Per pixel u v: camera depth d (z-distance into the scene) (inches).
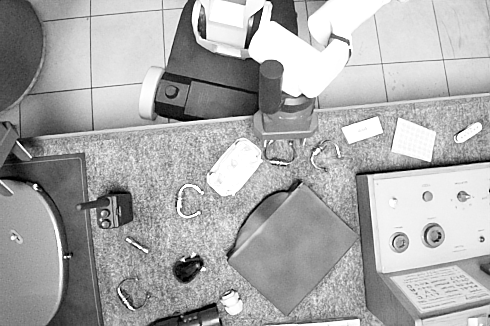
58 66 63.13
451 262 34.79
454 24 78.52
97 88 63.98
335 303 35.91
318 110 38.35
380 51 74.58
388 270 33.79
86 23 65.01
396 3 76.64
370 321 36.26
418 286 30.88
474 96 41.81
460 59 77.63
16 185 30.05
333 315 35.71
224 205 35.33
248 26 42.46
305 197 33.75
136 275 32.97
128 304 31.80
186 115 59.00
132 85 65.20
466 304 27.66
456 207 35.79
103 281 32.33
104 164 33.79
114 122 63.81
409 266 34.19
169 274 33.54
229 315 34.00
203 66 61.21
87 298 31.72
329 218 33.88
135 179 34.15
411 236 34.61
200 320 31.21
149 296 32.51
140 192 34.07
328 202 37.14
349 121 38.61
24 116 60.91
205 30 42.59
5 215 29.46
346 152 38.13
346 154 38.10
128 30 66.30
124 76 65.14
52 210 30.79
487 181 36.76
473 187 36.40
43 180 32.39
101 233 32.90
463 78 77.16
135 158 34.40
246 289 34.62
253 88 62.22
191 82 59.68
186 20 61.68
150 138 34.89
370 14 28.17
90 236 32.55
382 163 38.65
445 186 35.87
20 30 54.36
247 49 47.61
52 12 64.07
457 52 77.73
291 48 24.30
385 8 76.03
